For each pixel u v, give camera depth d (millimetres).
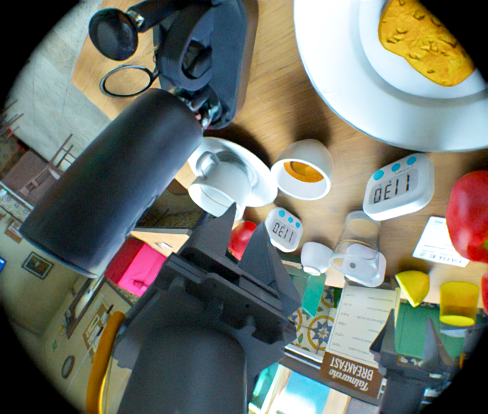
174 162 177
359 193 280
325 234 396
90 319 2770
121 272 1286
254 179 342
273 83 209
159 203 3083
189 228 912
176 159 178
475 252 170
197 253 110
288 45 175
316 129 231
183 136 178
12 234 3741
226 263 115
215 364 94
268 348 115
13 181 3515
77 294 3774
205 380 86
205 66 182
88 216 131
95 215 133
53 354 2901
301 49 156
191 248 108
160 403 74
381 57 149
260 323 114
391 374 258
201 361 92
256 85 218
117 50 124
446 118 154
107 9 110
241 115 257
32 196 3736
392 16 116
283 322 114
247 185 311
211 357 95
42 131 2805
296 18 139
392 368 264
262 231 185
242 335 110
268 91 218
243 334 110
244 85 212
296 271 504
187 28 142
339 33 143
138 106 164
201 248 111
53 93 1855
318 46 152
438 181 214
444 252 295
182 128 176
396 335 694
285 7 152
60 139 2740
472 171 187
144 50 233
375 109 174
